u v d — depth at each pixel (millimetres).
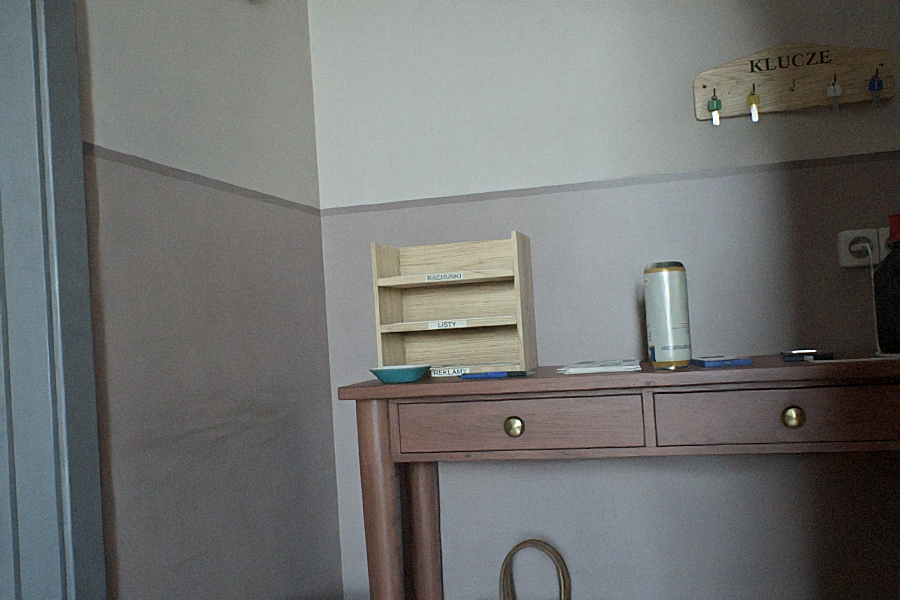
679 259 1659
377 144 1810
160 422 1229
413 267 1746
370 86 1815
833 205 1592
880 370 1255
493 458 1435
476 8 1760
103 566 1071
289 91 1731
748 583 1623
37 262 1024
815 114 1601
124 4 1213
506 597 1736
